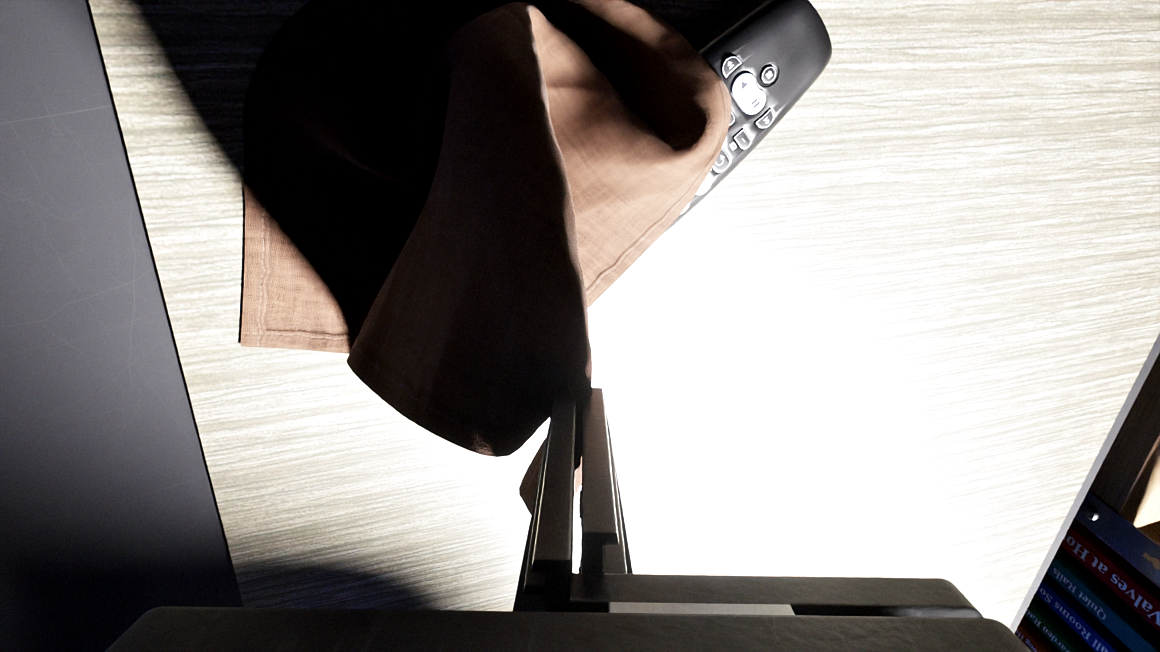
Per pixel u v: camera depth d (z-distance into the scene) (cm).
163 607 8.3
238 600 36.6
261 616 8.2
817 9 31.1
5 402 28.3
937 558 56.6
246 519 34.2
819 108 33.5
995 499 55.1
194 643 7.7
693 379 39.1
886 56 33.4
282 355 30.8
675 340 37.4
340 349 31.0
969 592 61.0
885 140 35.6
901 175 37.0
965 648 7.8
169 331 29.0
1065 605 89.7
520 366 17.1
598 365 36.6
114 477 31.3
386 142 27.0
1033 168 39.8
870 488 49.2
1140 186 43.3
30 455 29.6
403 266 23.4
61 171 25.1
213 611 8.3
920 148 36.6
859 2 31.6
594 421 14.5
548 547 9.4
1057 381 50.3
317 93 25.3
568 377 16.1
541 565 9.1
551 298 17.1
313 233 28.6
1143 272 47.5
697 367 38.8
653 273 35.0
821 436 44.9
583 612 8.3
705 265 35.7
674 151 26.4
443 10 26.2
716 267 36.0
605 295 34.7
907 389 45.4
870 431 46.2
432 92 25.9
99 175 25.6
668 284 35.6
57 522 31.4
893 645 7.8
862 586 9.6
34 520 31.0
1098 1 35.8
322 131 25.8
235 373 30.5
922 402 46.5
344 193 28.3
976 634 8.0
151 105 24.9
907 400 46.0
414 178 26.4
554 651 7.6
